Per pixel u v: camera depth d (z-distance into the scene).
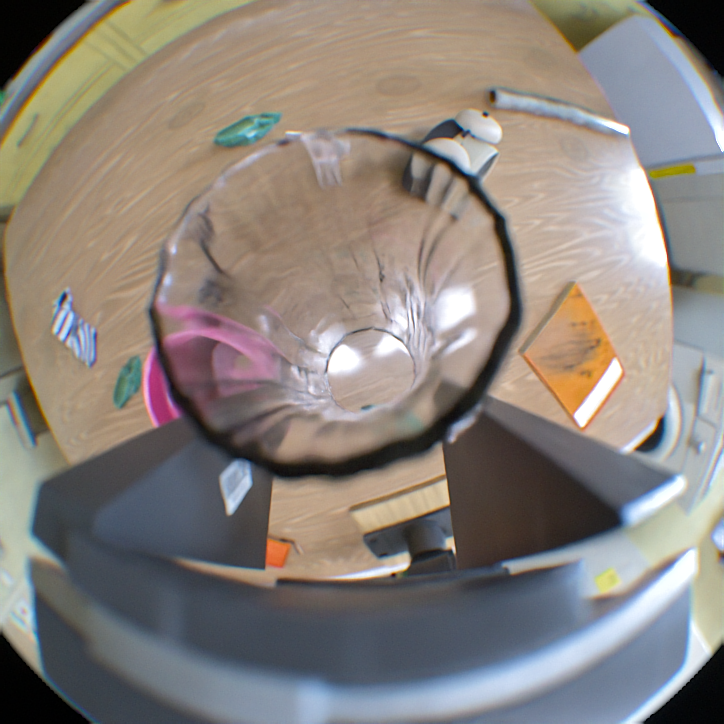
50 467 0.873
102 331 0.319
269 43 0.211
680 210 0.653
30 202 0.219
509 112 0.259
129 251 0.292
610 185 0.284
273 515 0.414
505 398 0.371
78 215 0.260
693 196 0.513
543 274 0.326
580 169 0.280
